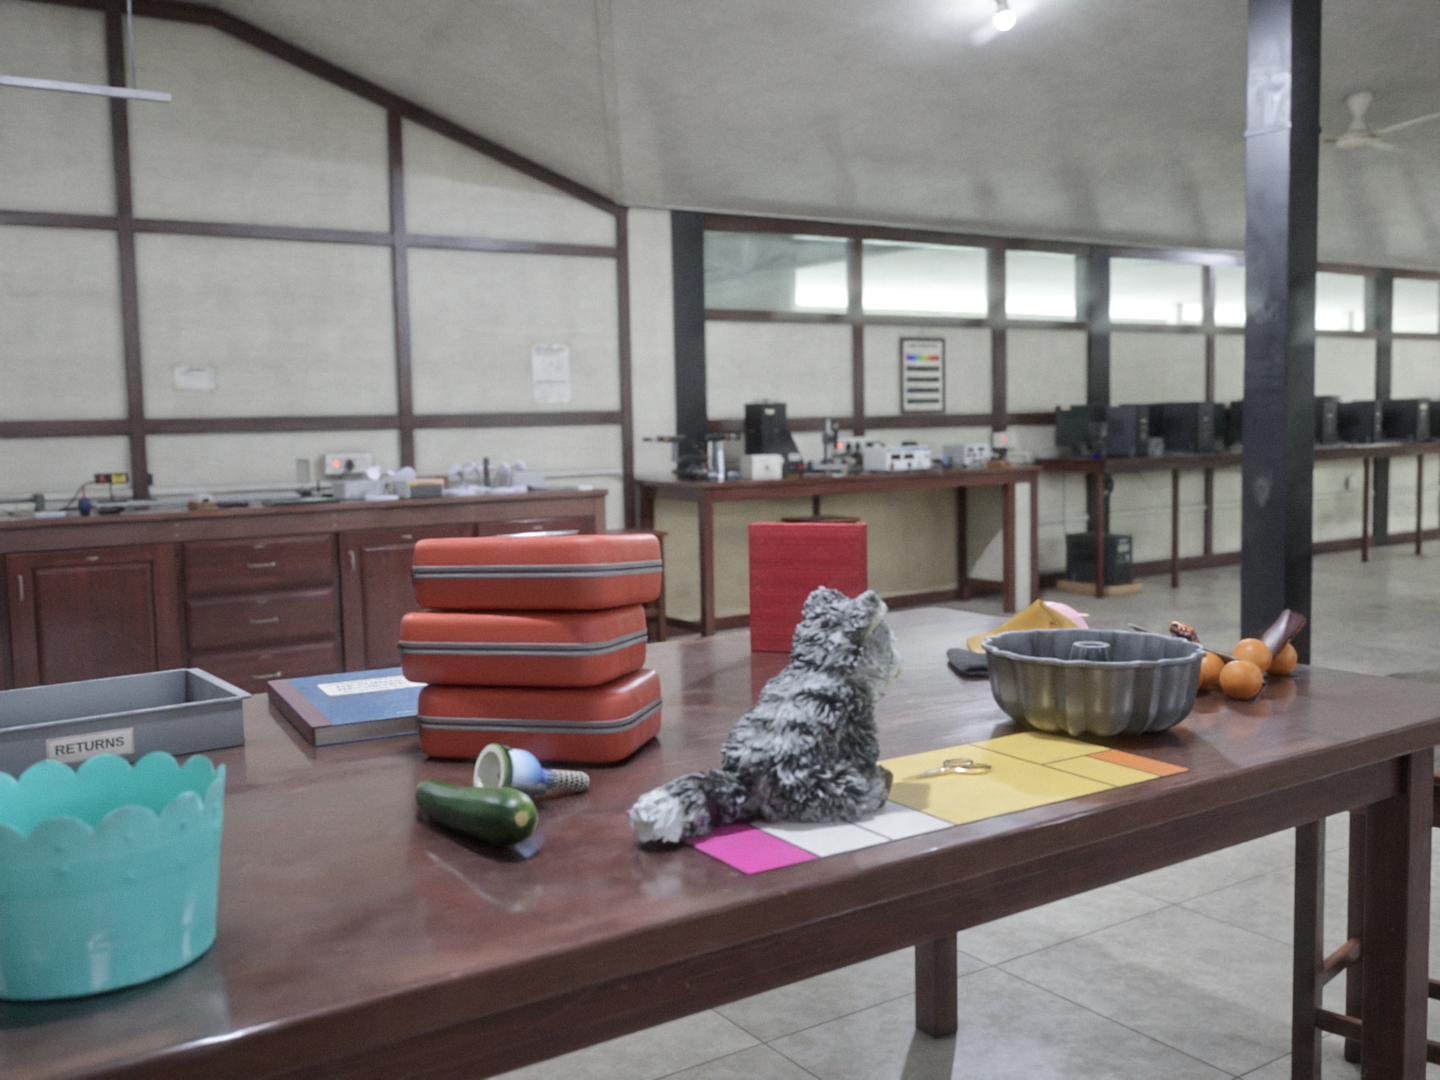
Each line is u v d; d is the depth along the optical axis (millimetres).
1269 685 1832
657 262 7115
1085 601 8271
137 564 5110
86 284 5607
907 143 6639
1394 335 11021
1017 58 5792
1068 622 2162
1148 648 1702
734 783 1236
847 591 2123
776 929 1077
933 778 1397
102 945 904
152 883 920
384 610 5658
